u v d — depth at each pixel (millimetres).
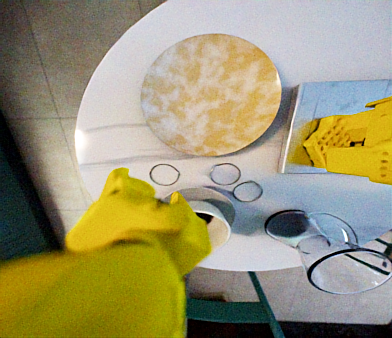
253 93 171
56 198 1062
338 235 248
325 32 157
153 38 165
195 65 164
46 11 697
